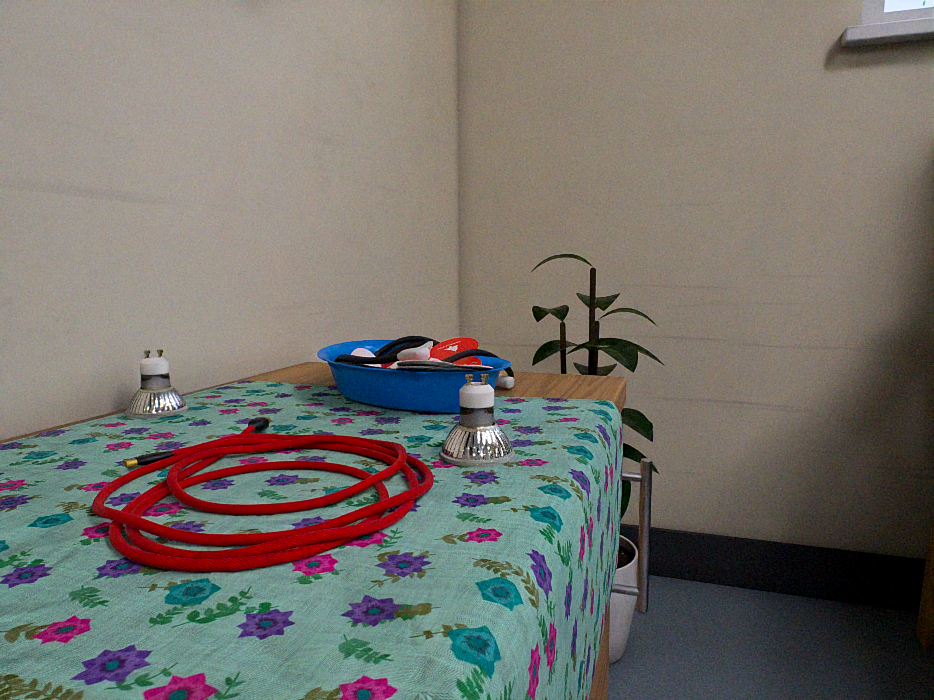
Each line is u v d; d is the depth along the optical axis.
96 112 0.537
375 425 0.501
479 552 0.274
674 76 1.235
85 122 0.528
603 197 1.303
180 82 0.625
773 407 1.247
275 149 0.772
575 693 0.347
